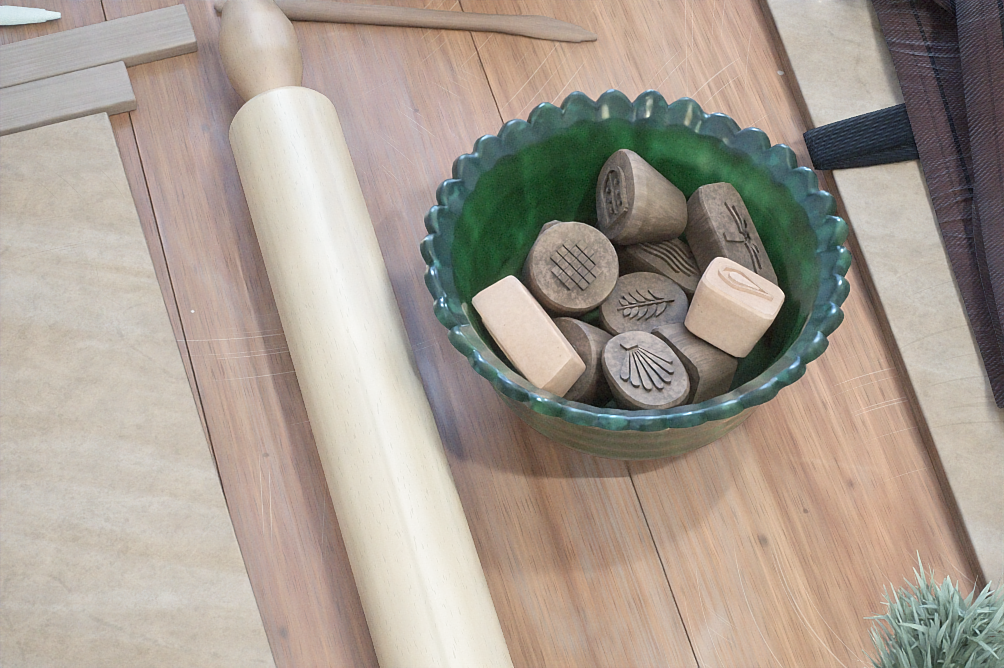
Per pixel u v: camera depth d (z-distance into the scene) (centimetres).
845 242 117.3
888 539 108.2
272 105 115.5
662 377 104.1
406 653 99.9
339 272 110.0
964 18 118.6
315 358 108.2
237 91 119.6
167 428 109.6
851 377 113.0
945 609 79.9
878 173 117.9
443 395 112.3
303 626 105.6
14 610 104.4
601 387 106.4
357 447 105.1
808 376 113.0
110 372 111.3
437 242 106.3
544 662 104.7
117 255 115.0
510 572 107.2
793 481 109.8
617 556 107.6
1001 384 110.6
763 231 110.2
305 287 110.0
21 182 117.4
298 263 110.7
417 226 117.8
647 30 124.9
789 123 121.5
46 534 106.5
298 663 104.6
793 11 123.7
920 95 119.5
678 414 101.3
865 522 108.6
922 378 111.2
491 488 109.6
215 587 105.1
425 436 105.9
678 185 112.0
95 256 114.9
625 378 104.1
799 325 105.4
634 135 111.1
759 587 106.8
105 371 111.3
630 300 108.9
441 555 102.0
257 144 114.8
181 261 116.6
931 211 116.6
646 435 103.9
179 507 107.3
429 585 101.0
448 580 101.3
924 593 80.1
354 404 106.2
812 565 107.4
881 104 120.3
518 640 105.3
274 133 114.6
